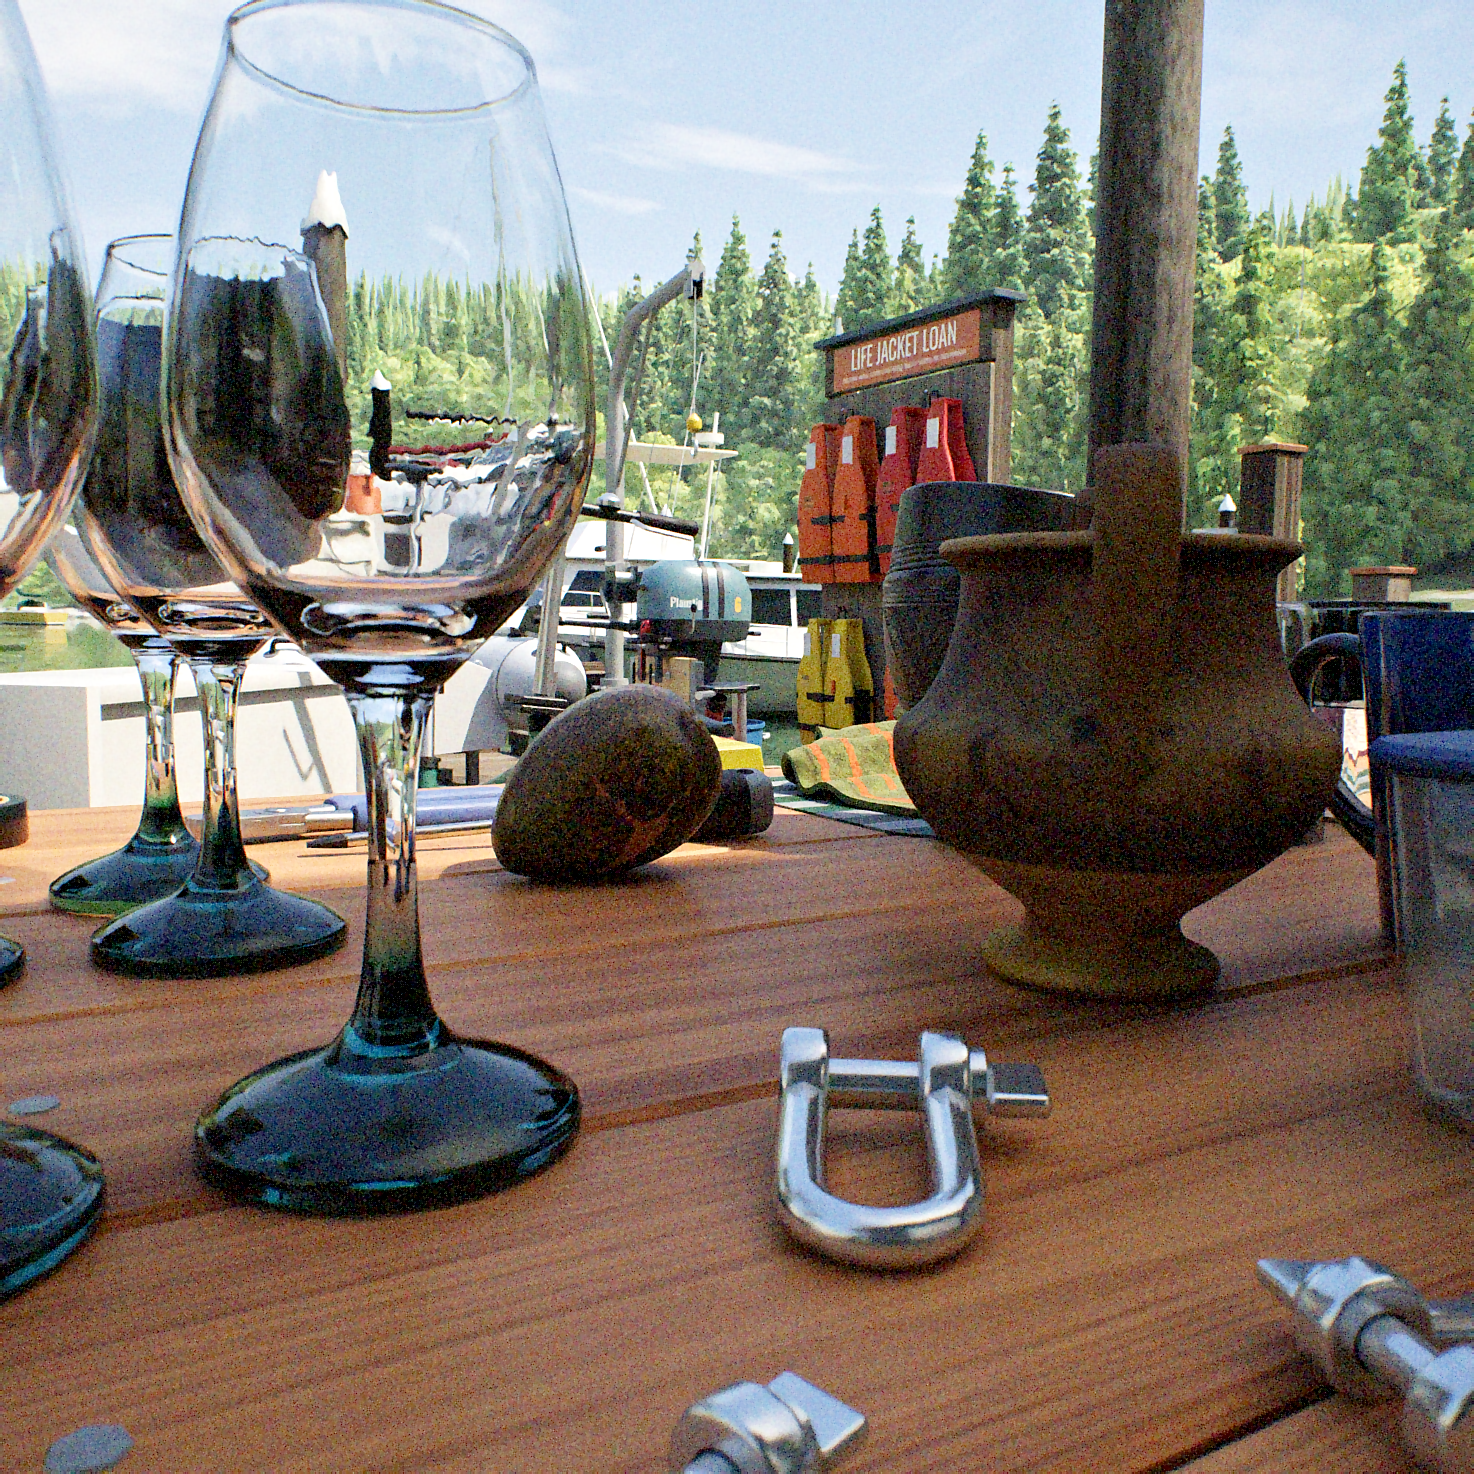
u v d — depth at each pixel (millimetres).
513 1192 240
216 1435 168
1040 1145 265
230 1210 232
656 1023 341
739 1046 324
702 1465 144
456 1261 214
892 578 606
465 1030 333
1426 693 406
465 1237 223
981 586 369
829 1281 210
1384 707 422
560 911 468
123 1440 166
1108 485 315
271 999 357
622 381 6303
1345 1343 176
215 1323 195
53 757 1752
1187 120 4065
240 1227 225
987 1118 260
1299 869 567
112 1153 255
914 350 4414
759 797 619
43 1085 291
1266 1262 194
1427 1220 234
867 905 484
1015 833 346
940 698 374
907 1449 167
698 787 513
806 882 525
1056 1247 222
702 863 562
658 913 467
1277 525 2708
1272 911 484
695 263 5195
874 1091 262
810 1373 184
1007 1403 178
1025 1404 177
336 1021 339
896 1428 172
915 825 665
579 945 420
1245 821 333
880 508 4390
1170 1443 173
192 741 1982
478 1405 176
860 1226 211
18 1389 178
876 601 4643
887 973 392
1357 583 2977
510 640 5892
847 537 4564
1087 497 428
